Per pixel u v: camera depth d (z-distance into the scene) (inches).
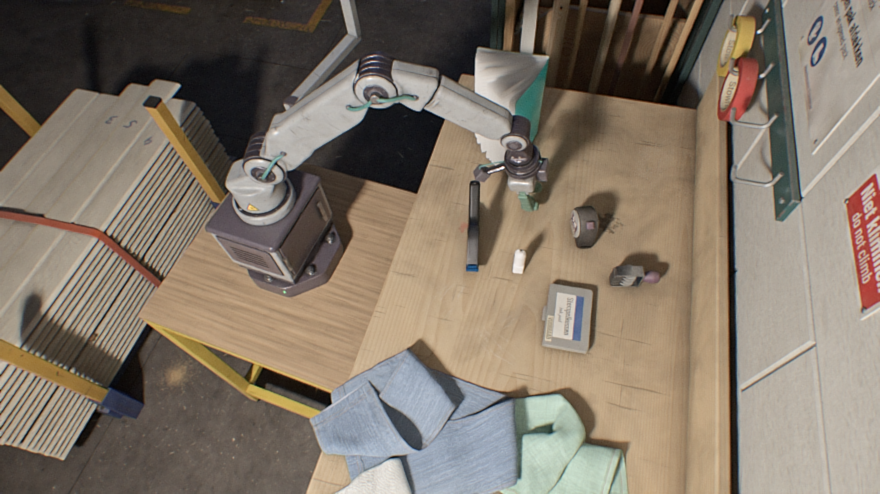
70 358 62.10
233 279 48.48
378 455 32.63
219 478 66.26
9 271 59.99
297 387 72.05
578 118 48.26
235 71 106.88
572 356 36.41
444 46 108.79
